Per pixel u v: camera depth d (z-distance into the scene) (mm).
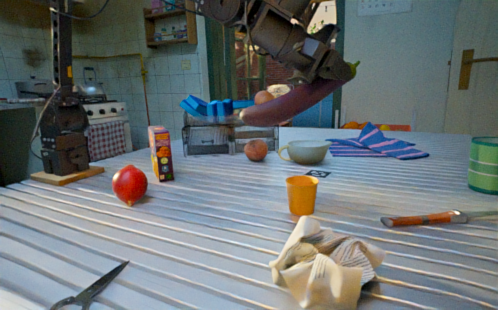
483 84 1352
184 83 2439
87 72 2638
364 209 565
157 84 2571
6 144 1977
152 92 2618
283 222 533
